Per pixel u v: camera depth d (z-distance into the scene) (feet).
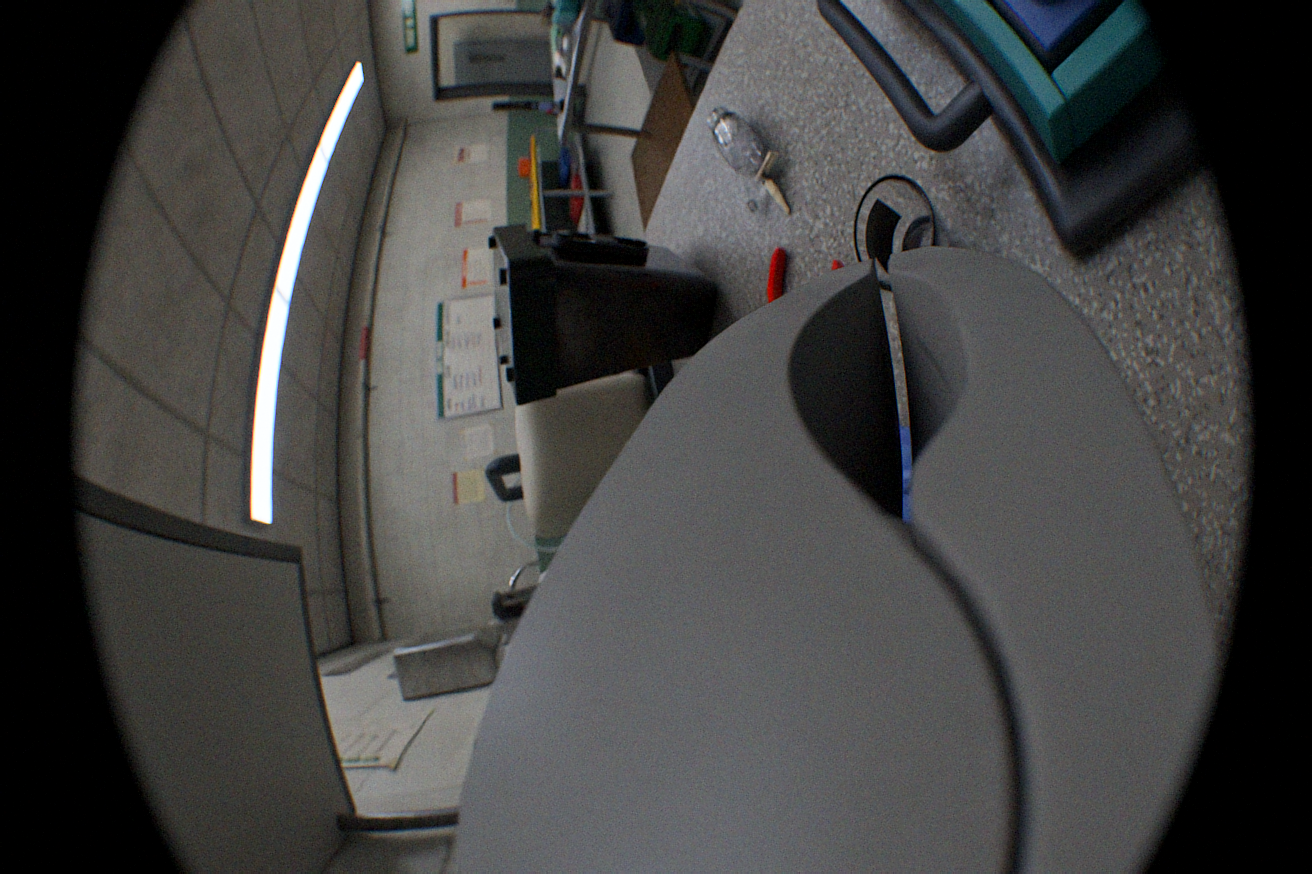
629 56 8.148
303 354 5.512
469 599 7.913
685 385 0.180
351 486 7.197
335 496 6.818
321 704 0.859
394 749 1.496
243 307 3.116
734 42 0.872
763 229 0.961
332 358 7.091
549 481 1.377
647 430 0.167
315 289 5.941
